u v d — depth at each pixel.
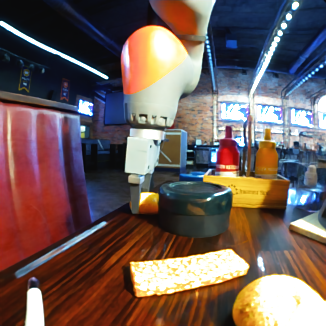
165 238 0.278
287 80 8.093
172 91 0.328
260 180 0.407
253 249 0.232
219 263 0.183
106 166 8.774
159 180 5.438
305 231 0.244
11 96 0.514
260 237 0.266
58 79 7.201
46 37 5.631
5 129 0.483
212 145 9.441
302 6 3.879
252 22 4.902
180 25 0.319
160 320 0.120
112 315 0.122
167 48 0.292
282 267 0.176
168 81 0.314
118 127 9.713
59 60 6.952
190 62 0.337
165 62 0.299
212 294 0.152
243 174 0.552
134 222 0.338
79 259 0.204
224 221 0.289
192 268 0.177
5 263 0.423
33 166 0.599
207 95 9.538
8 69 4.684
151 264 0.184
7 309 0.106
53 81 6.938
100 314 0.121
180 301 0.145
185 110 9.961
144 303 0.141
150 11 3.320
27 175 0.568
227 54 7.922
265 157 0.412
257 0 3.901
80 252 0.221
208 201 0.270
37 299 0.111
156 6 0.289
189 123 9.978
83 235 0.271
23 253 0.507
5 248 0.435
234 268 0.172
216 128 9.604
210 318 0.120
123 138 9.691
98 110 9.968
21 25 4.734
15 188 0.515
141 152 0.320
